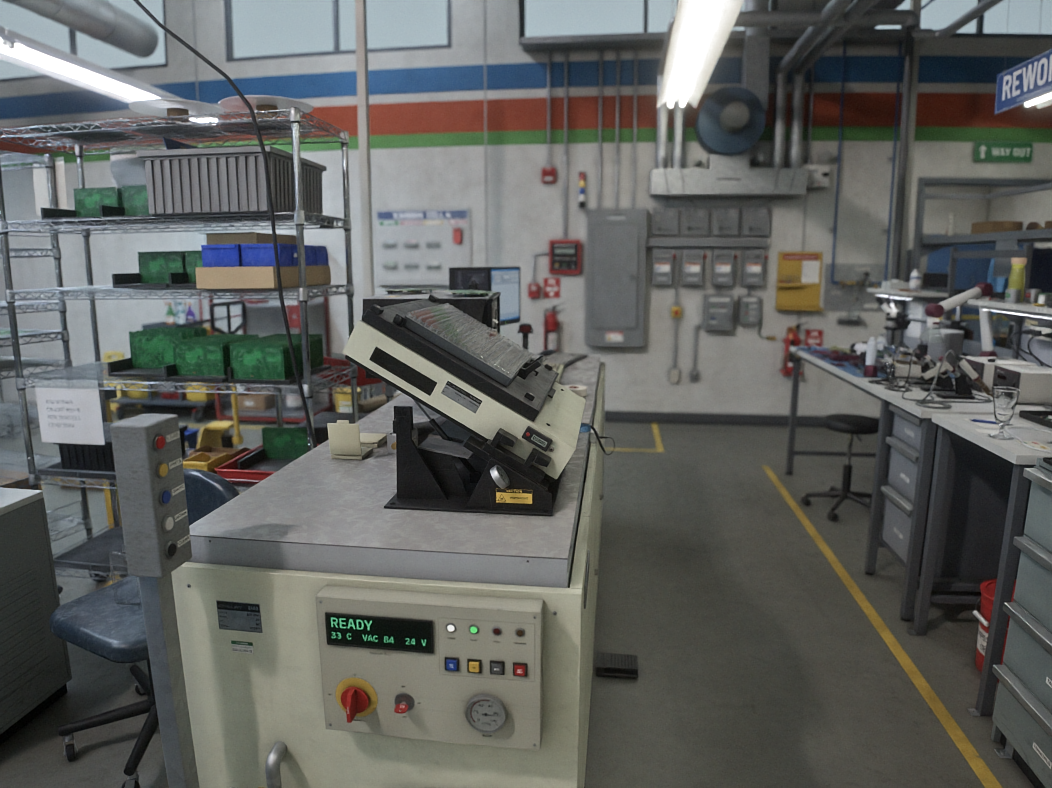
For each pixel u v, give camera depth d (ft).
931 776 6.205
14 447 17.779
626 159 19.526
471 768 4.154
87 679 7.731
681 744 6.773
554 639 3.925
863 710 7.225
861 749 6.619
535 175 19.938
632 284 19.600
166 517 3.748
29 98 21.579
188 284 8.170
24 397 8.247
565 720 4.009
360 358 4.755
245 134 7.969
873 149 18.597
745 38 17.849
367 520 4.475
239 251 7.555
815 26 14.458
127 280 8.507
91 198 8.611
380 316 4.734
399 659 3.915
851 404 19.881
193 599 4.206
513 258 20.444
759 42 17.710
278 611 4.136
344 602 3.897
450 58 19.666
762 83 17.881
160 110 8.191
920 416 8.541
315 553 4.112
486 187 20.174
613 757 6.601
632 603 9.696
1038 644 5.906
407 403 8.219
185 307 22.113
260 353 7.754
